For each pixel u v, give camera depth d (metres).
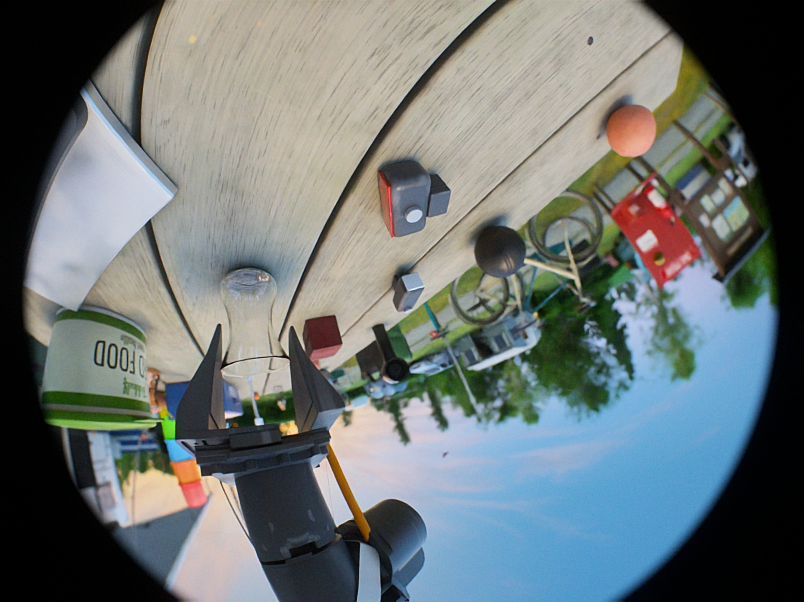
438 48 0.066
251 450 0.073
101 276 0.065
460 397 41.361
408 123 0.108
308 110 0.079
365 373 0.957
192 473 0.280
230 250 0.133
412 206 0.142
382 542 0.080
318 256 0.192
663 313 7.565
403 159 0.132
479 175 0.171
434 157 0.139
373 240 0.203
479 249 0.252
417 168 0.126
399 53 0.066
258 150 0.085
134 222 0.060
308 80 0.065
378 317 0.422
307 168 0.110
